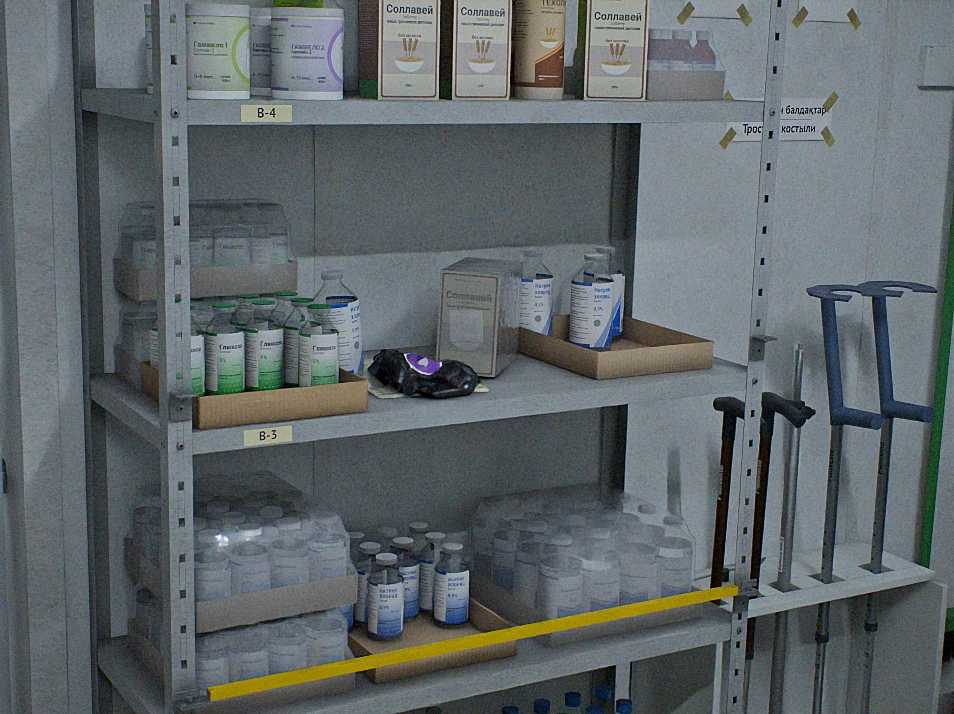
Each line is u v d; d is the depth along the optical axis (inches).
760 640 122.54
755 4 111.00
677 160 110.20
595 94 89.33
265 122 77.11
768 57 92.31
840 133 117.47
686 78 93.36
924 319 125.95
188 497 78.86
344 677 87.84
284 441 81.06
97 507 92.94
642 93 89.77
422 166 99.92
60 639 93.23
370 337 100.43
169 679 80.73
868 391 124.33
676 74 92.93
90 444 90.71
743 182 113.64
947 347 124.88
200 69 76.91
